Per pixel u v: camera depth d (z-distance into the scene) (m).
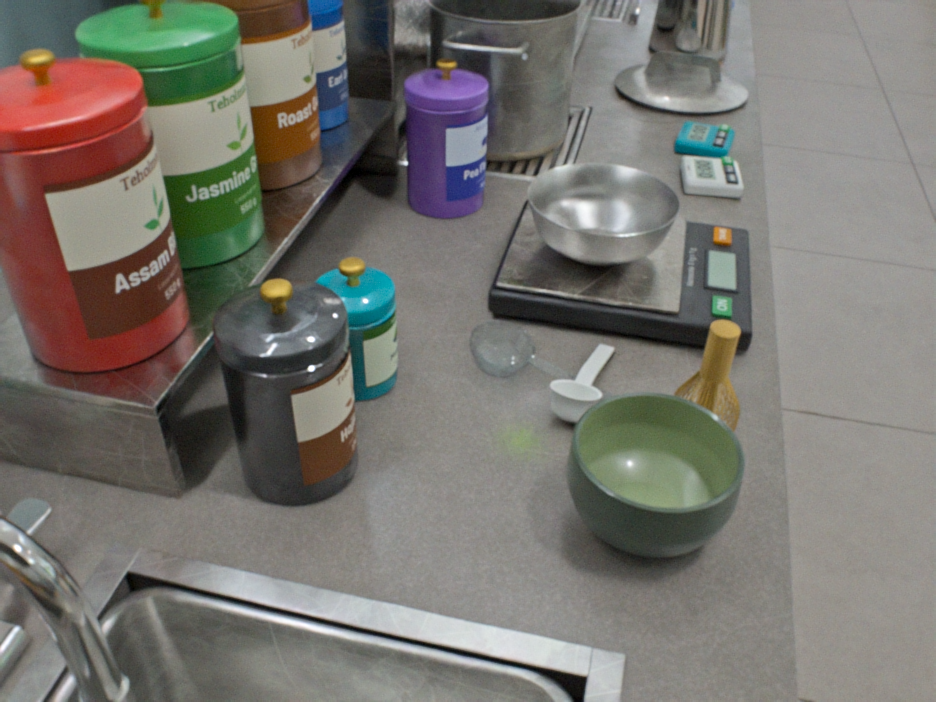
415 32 1.164
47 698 0.531
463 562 0.616
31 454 0.669
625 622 0.578
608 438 0.665
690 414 0.644
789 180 3.104
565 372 0.786
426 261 0.930
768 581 0.606
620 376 0.783
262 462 0.628
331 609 0.578
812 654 1.576
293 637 0.574
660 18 1.442
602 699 0.530
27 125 0.510
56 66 0.579
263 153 0.825
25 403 0.631
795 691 0.538
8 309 0.847
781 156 3.263
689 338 0.806
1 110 0.522
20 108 0.523
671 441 0.666
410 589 0.596
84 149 0.532
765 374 0.790
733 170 1.069
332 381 0.600
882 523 1.830
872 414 2.108
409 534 0.635
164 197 0.618
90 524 0.635
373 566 0.611
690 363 0.800
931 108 3.705
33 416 0.638
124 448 0.634
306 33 0.799
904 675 1.541
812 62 4.118
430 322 0.843
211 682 0.643
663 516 0.558
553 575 0.608
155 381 0.620
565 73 1.094
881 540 1.793
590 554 0.623
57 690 0.527
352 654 0.569
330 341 0.580
